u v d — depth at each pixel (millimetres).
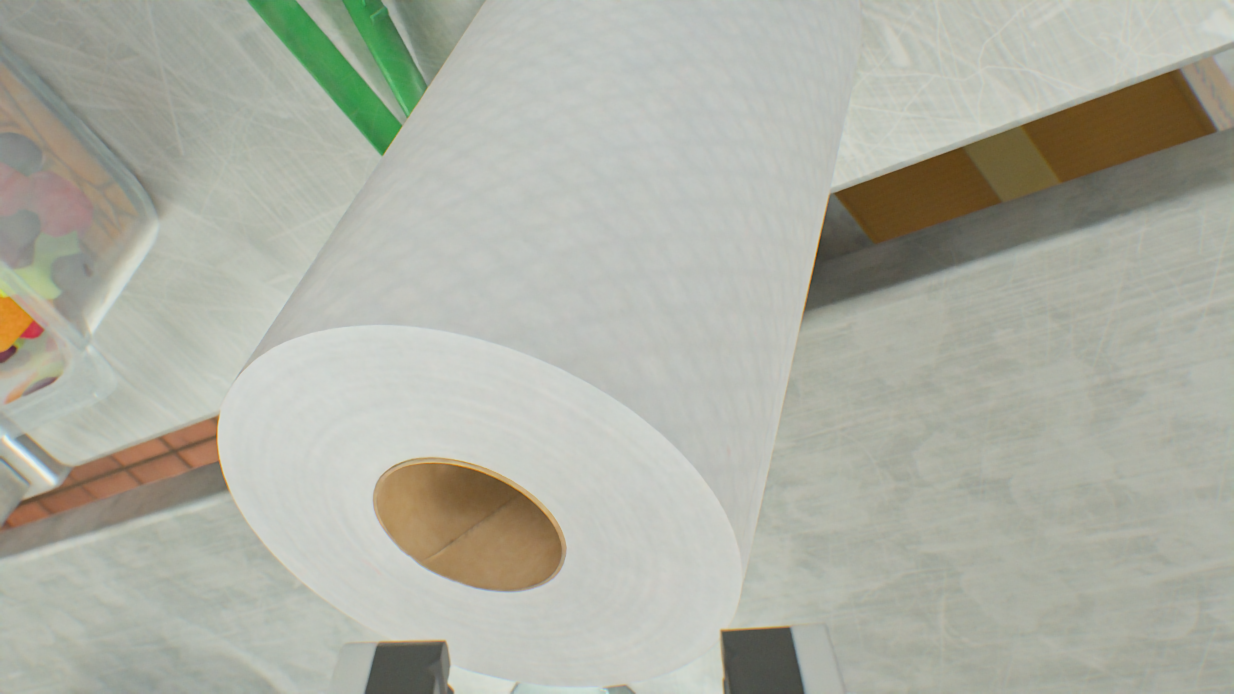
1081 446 531
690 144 314
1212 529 539
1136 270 470
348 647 182
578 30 341
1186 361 489
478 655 329
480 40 361
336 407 281
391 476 306
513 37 348
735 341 288
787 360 320
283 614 817
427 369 264
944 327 513
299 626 821
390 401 274
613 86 321
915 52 441
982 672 645
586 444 264
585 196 289
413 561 311
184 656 896
